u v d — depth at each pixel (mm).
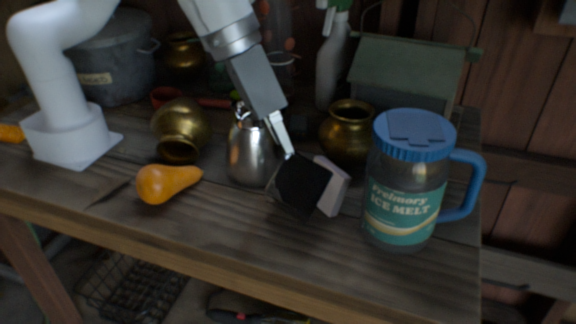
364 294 554
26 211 833
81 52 892
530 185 1063
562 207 1116
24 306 1485
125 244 758
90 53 895
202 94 1031
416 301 543
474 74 998
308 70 1163
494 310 1379
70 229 807
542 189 1057
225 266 627
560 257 1213
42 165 809
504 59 953
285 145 568
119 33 894
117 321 1202
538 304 1324
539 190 1062
